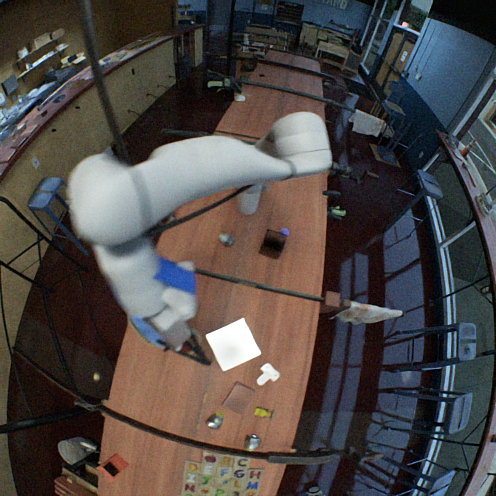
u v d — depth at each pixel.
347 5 4.214
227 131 1.241
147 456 0.521
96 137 2.195
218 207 0.992
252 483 0.508
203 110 3.071
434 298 2.057
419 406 1.511
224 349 0.726
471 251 2.489
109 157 0.187
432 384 1.594
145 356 0.697
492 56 0.680
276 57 2.076
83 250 1.834
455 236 1.901
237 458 0.557
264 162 0.270
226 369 0.696
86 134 1.996
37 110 1.379
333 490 1.128
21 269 1.497
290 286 0.867
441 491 0.489
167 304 0.306
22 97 1.846
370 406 1.541
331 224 2.331
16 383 1.169
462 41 1.062
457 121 1.748
